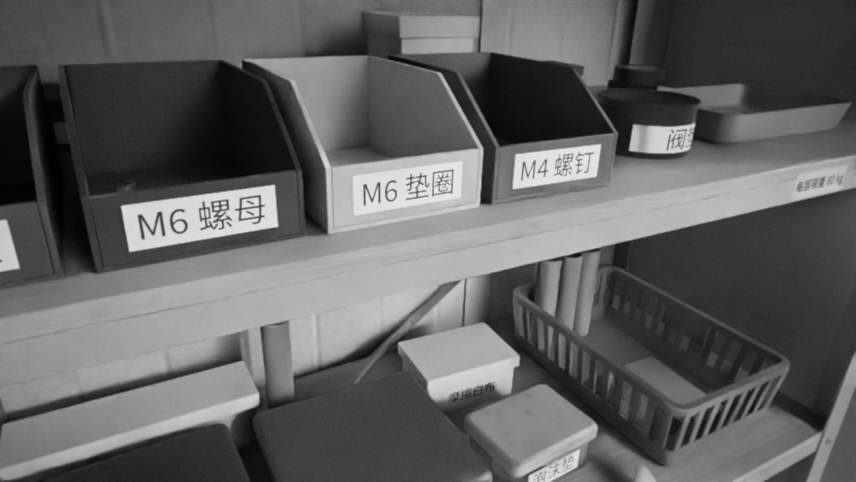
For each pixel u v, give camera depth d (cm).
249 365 77.7
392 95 43.7
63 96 28.0
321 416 61.5
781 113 54.6
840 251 72.6
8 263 25.2
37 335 24.4
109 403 62.5
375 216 33.2
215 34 61.5
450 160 34.4
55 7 54.2
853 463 75.5
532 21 79.8
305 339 80.4
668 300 83.7
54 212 28.4
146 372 71.1
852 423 74.8
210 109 41.9
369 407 63.1
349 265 30.5
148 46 58.9
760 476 67.5
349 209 32.2
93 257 26.7
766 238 80.7
